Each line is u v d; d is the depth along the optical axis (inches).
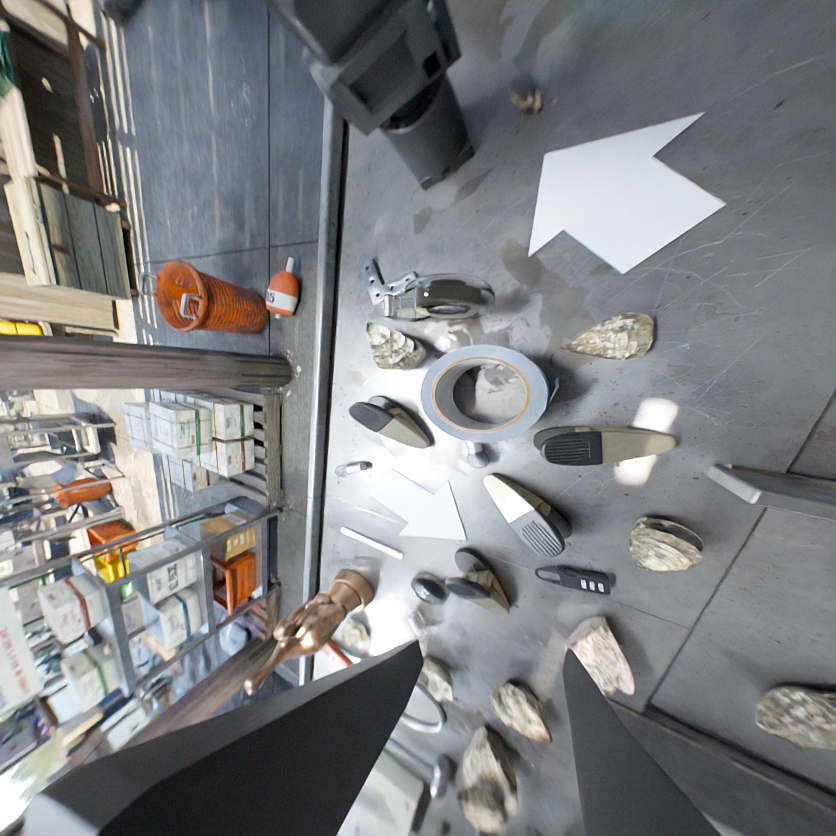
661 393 8.38
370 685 3.13
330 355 13.68
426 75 6.32
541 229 8.81
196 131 63.65
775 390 7.34
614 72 7.48
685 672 10.16
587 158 8.00
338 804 2.49
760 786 8.92
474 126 9.13
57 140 78.22
